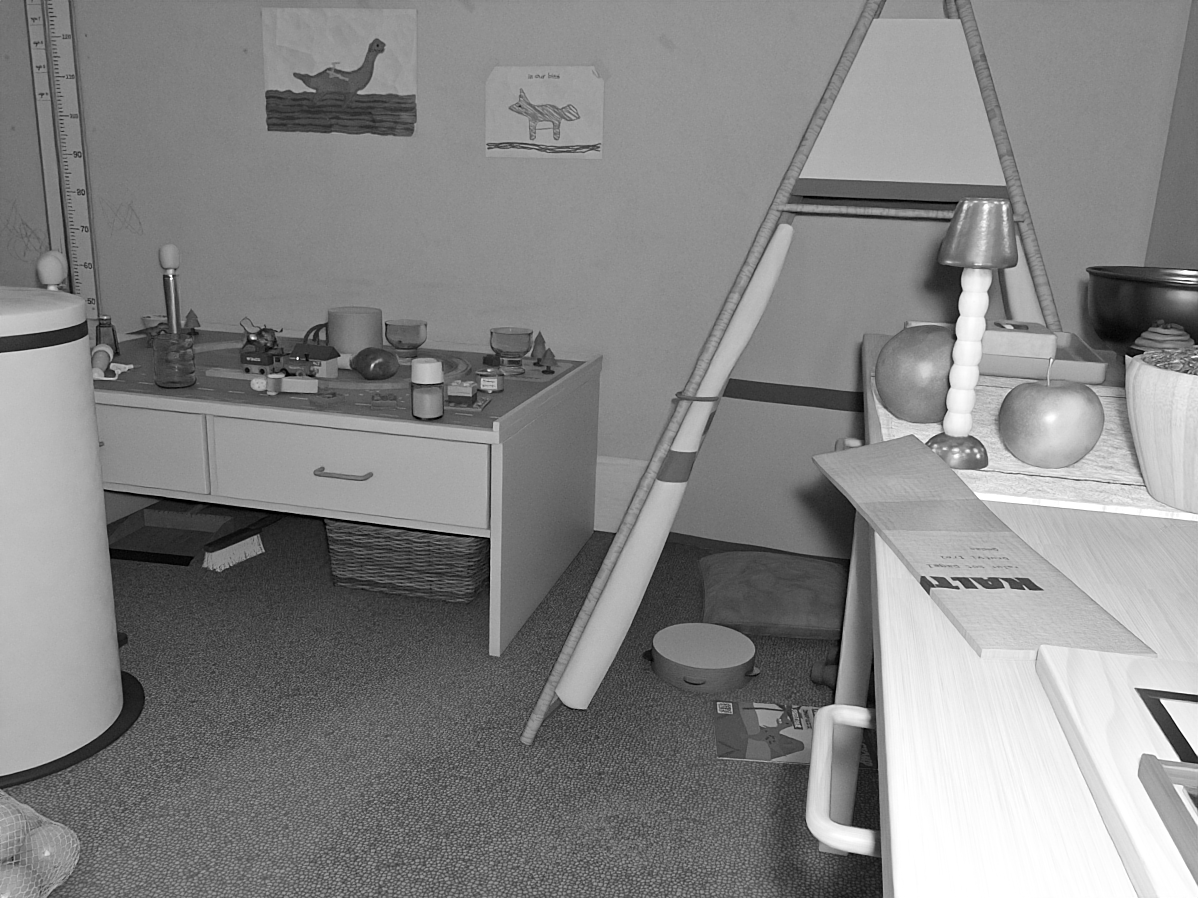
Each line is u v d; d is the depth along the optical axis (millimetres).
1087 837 282
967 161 1570
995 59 2160
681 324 2468
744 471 2335
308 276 2679
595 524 2632
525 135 2444
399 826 1416
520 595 2020
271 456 1925
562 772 1560
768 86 2284
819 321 2082
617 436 2580
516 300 2555
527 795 1499
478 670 1869
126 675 1784
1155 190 2148
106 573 1576
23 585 1420
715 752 1632
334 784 1506
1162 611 439
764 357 2167
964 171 1570
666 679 1850
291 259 2678
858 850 396
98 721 1569
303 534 2524
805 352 2127
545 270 2517
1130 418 581
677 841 1408
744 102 2305
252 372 2141
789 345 2129
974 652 393
